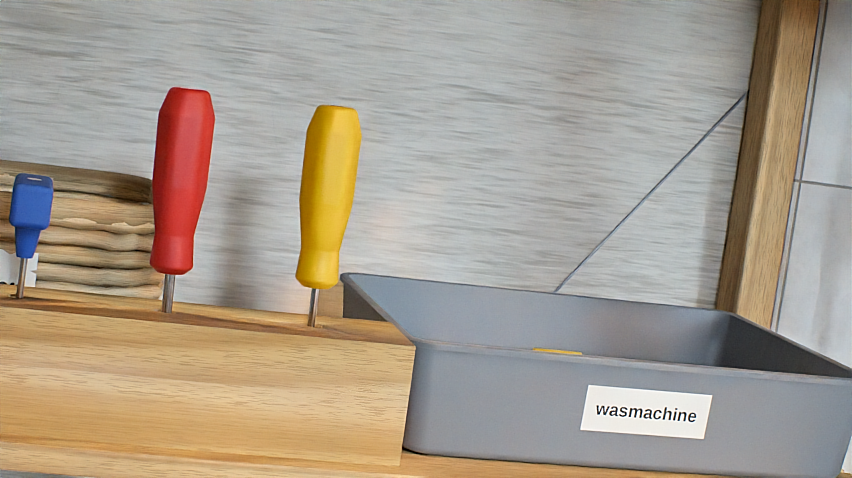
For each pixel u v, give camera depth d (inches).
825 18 51.27
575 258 50.82
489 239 50.14
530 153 50.01
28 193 34.25
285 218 48.69
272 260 48.80
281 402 36.10
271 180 48.43
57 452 34.48
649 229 51.21
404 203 49.40
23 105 46.54
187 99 35.66
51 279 38.58
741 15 50.81
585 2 49.66
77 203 38.23
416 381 37.73
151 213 38.96
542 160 50.12
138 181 45.23
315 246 36.87
